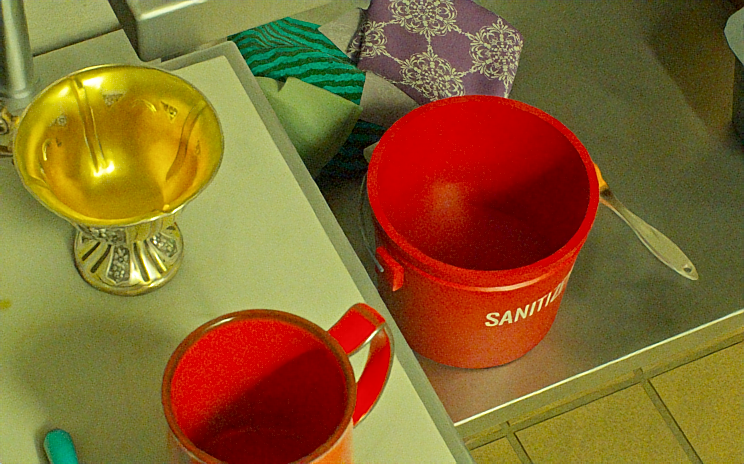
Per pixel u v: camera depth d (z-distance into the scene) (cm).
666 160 185.8
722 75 192.2
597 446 196.4
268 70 184.5
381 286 170.8
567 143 166.6
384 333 85.3
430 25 191.9
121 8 109.7
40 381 92.7
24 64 185.3
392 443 91.4
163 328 94.7
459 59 190.7
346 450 81.4
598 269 178.2
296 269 97.0
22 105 187.1
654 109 189.4
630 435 197.2
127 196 94.8
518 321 165.6
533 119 168.2
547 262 158.8
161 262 95.7
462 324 164.9
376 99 183.3
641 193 183.4
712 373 201.8
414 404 92.7
